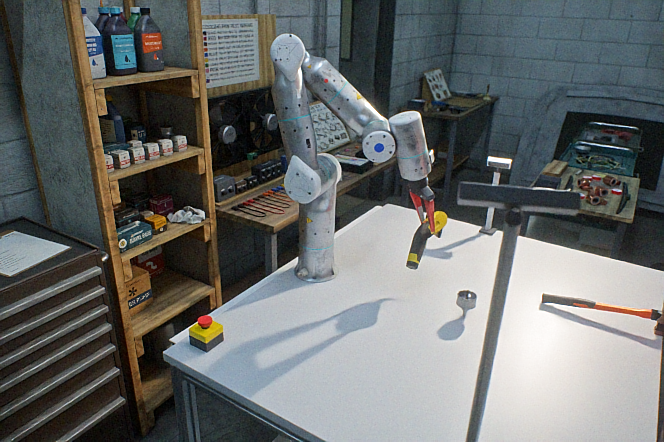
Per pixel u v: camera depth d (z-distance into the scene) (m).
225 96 2.447
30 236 1.754
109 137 1.976
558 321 1.551
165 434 2.219
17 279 1.495
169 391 2.297
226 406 2.381
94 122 1.652
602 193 2.667
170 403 2.390
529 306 1.625
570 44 4.939
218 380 1.279
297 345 1.416
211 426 2.267
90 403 1.797
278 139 2.871
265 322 1.513
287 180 1.563
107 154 1.838
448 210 4.702
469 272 1.823
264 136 2.780
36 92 1.745
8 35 1.723
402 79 4.627
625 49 4.710
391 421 1.166
